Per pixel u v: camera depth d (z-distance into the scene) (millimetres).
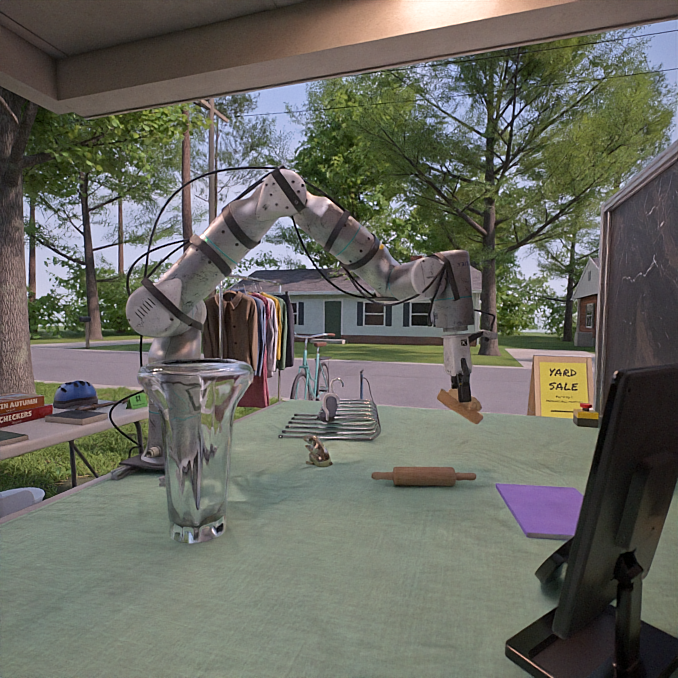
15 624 523
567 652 484
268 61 1943
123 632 512
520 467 1113
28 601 566
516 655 470
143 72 2142
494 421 1627
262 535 746
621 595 447
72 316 29963
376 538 741
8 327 5322
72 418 1893
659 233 1191
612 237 1586
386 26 1769
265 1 1863
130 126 6033
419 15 1728
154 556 677
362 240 1068
